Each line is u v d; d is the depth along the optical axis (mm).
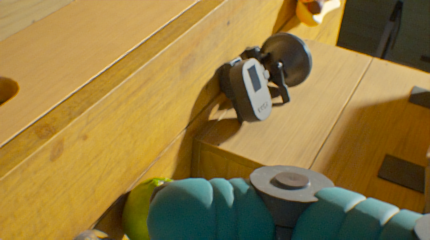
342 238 85
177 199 90
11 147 368
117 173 481
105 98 424
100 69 452
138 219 480
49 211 404
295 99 690
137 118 482
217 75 623
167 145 559
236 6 608
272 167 102
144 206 480
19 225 376
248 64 610
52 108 408
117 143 464
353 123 658
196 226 89
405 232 83
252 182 95
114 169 474
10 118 392
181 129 579
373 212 87
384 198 559
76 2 546
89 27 507
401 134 648
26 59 456
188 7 558
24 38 483
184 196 91
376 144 629
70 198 424
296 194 92
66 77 439
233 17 610
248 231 90
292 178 97
